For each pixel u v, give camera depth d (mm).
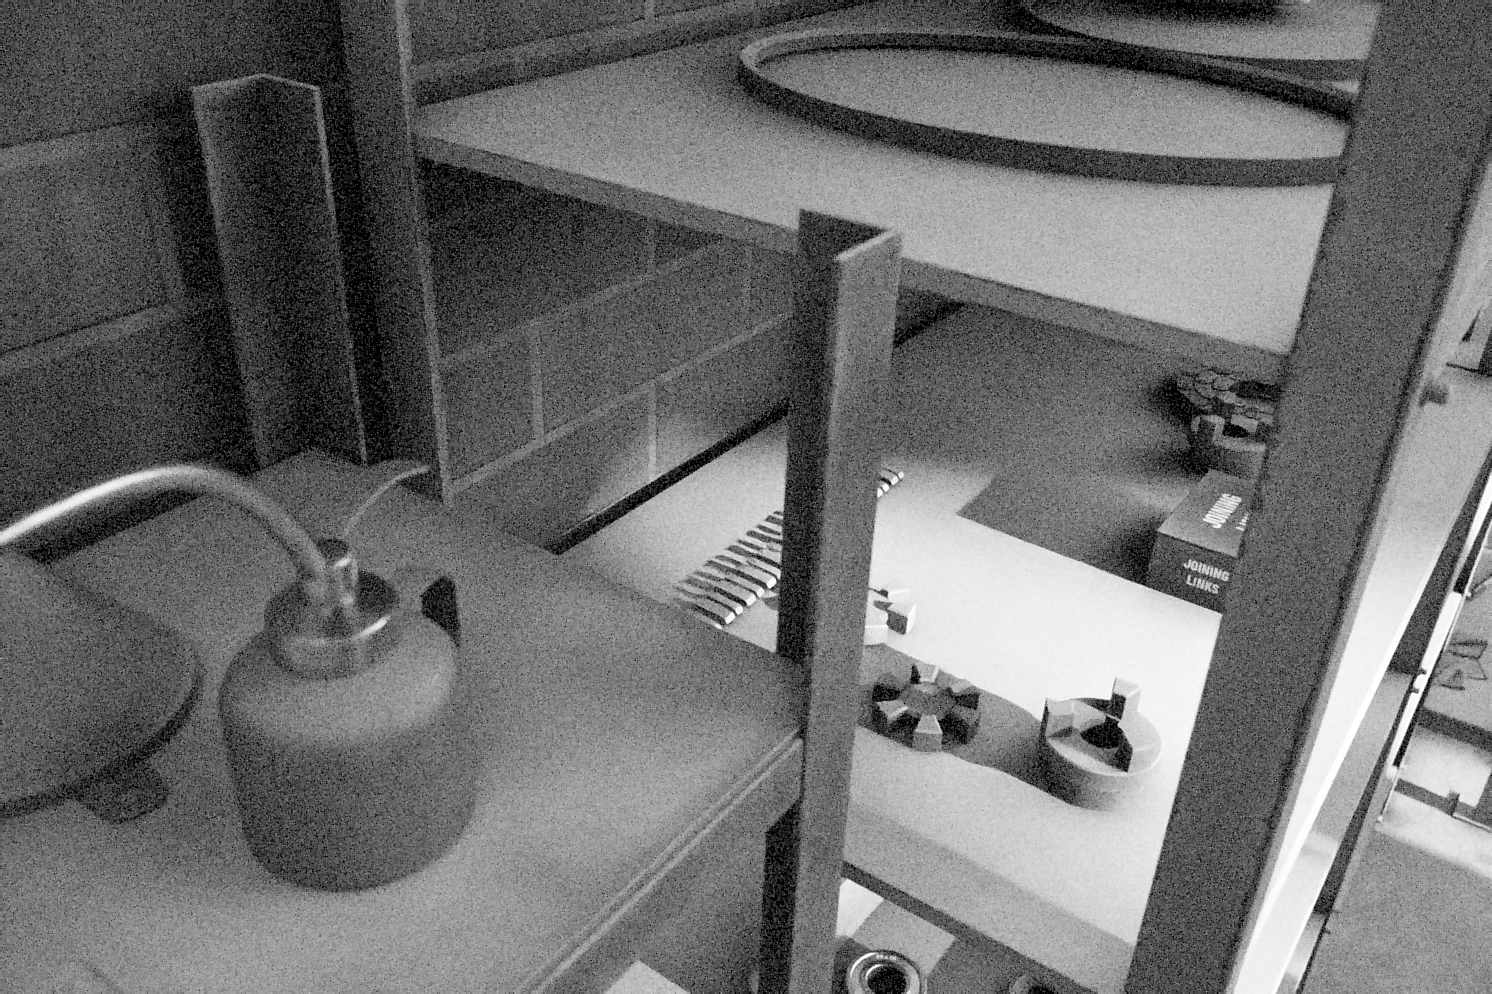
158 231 607
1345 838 1508
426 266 720
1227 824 514
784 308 1093
